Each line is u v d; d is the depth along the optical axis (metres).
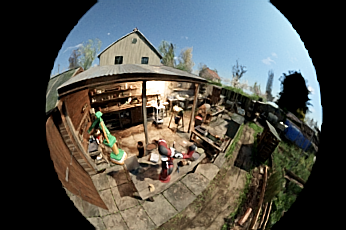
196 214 1.013
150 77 1.414
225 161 2.518
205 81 2.667
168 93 5.081
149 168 1.288
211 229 0.610
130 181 1.442
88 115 1.730
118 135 2.705
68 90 0.348
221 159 2.597
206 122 4.935
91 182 0.736
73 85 0.412
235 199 1.227
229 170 2.167
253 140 3.771
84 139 1.140
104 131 1.270
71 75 0.508
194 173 2.068
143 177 1.096
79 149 0.761
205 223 0.780
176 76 1.815
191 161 1.605
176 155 0.953
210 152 2.575
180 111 3.334
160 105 3.739
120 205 0.781
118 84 2.792
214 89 7.046
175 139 3.275
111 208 0.586
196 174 2.039
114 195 0.919
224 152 2.916
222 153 2.864
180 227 0.702
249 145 3.358
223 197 1.367
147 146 2.132
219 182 1.806
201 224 0.766
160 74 1.529
